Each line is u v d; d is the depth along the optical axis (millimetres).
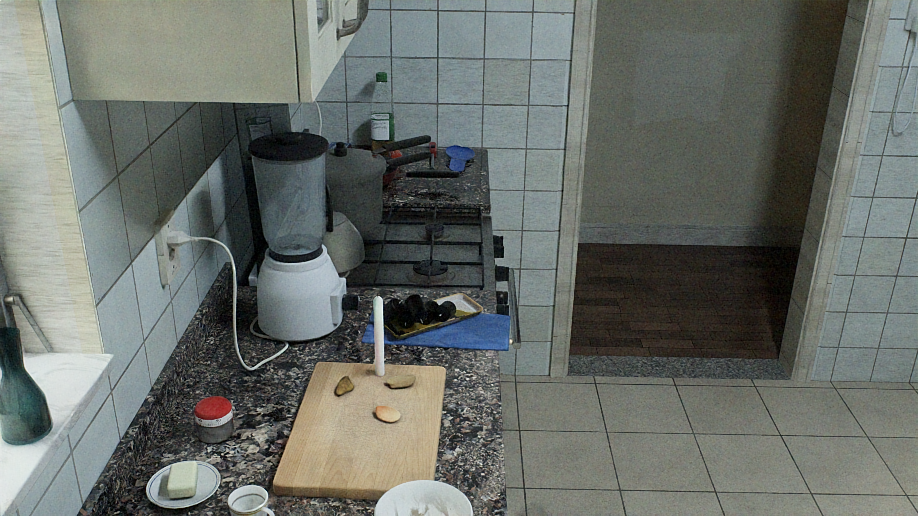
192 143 1731
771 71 4078
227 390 1623
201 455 1450
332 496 1358
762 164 4271
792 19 3976
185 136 1687
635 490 2740
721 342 3570
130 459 1385
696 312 3799
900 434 3021
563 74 2838
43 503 1136
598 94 4136
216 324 1845
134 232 1435
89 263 1264
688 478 2795
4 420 1165
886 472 2834
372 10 2765
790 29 3995
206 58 1171
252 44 1163
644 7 3964
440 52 2818
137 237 1448
